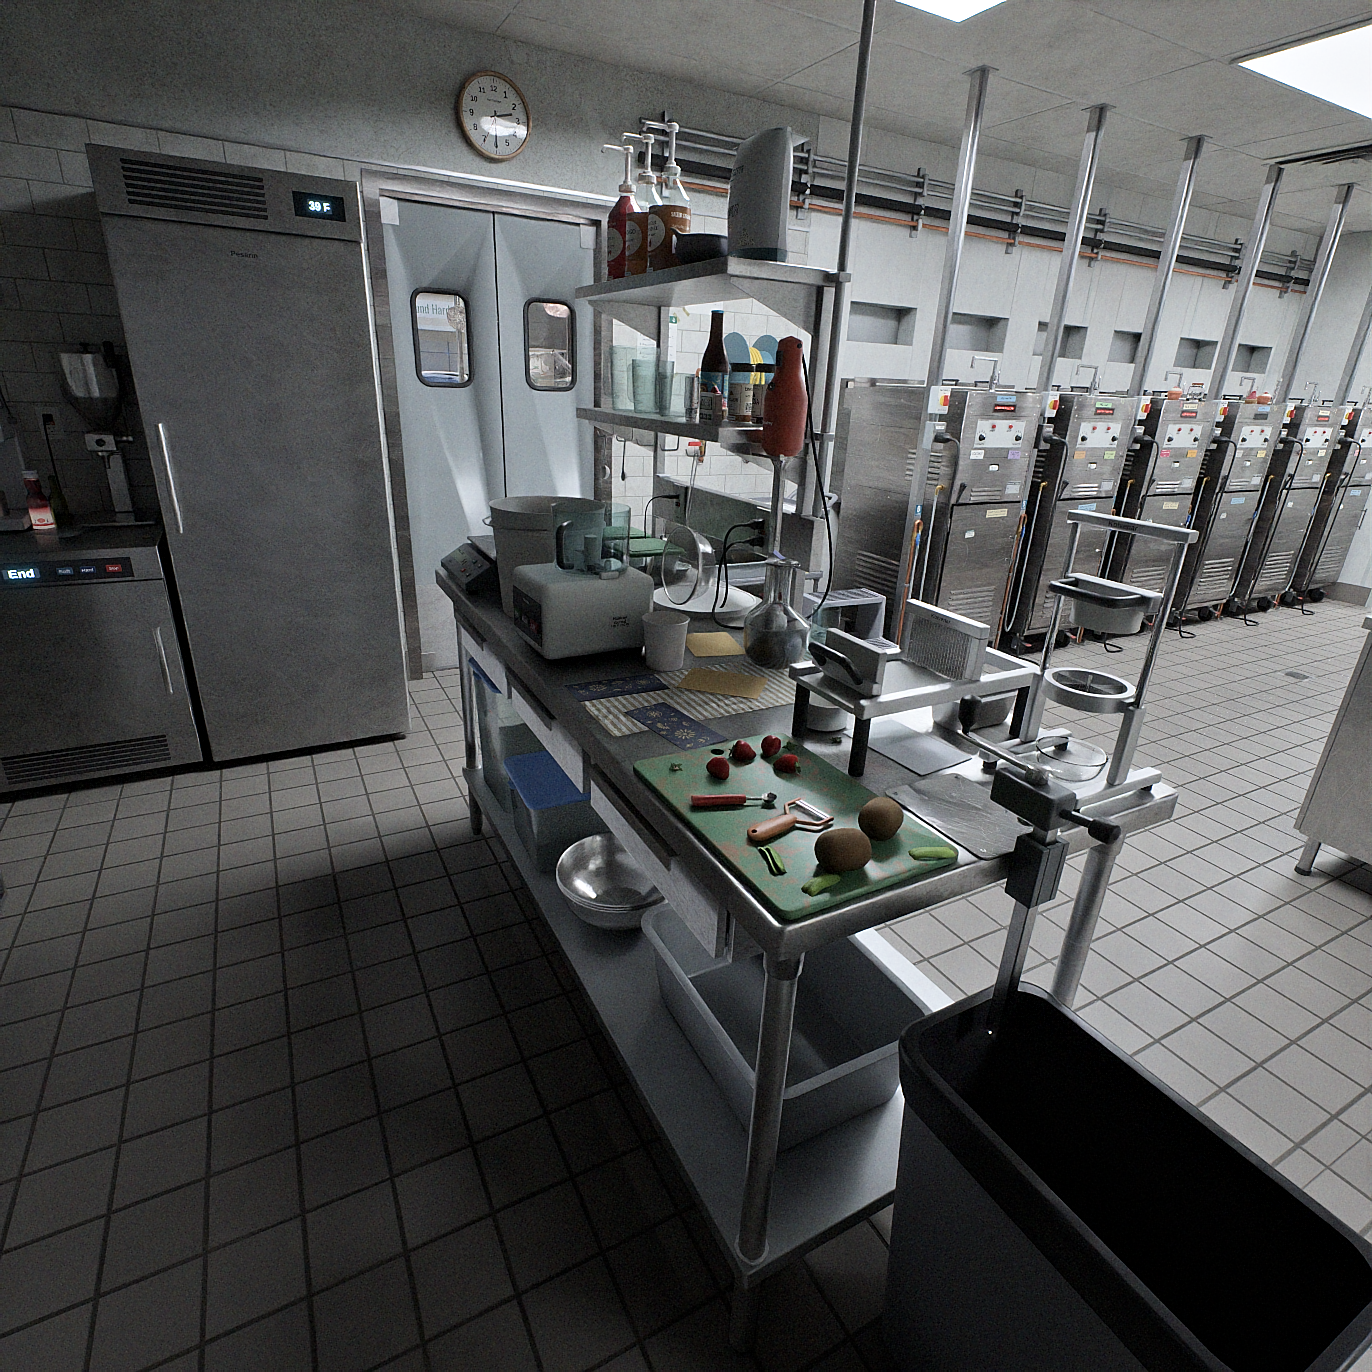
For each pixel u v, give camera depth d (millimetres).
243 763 2992
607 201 3523
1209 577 5214
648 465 4063
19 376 2790
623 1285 1333
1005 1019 1088
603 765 1254
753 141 1595
